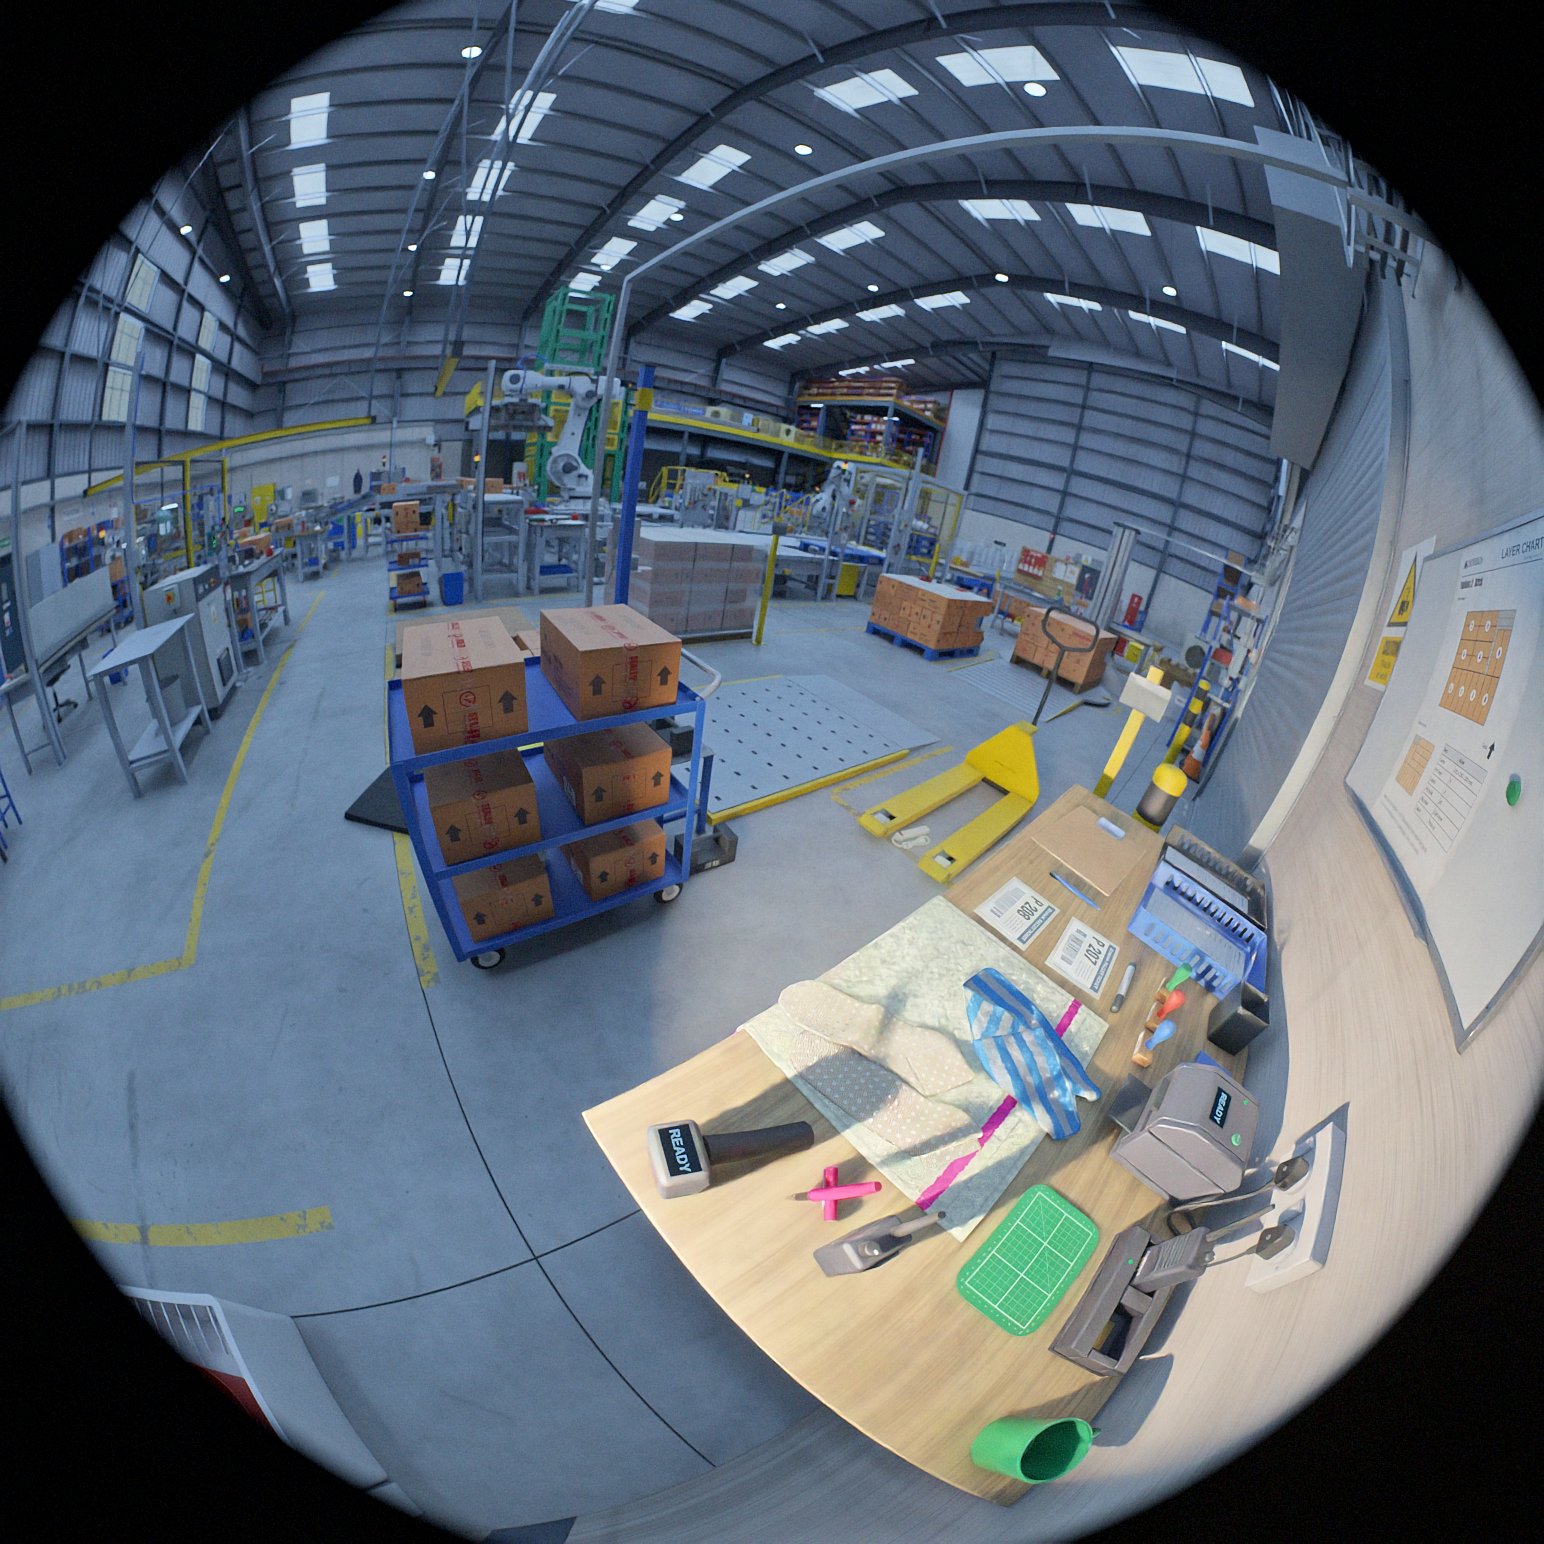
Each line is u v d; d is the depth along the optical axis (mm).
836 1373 211
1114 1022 617
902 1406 170
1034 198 5681
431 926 1457
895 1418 157
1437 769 288
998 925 796
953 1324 253
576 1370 443
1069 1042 582
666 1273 731
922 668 5051
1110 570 5838
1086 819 1165
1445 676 293
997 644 7043
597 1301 626
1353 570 858
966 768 3028
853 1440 260
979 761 3016
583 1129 1029
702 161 7245
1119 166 3320
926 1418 152
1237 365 8514
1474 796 178
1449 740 264
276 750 2002
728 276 13934
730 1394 456
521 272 12533
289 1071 810
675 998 1468
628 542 2028
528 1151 929
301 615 3938
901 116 4483
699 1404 421
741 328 20737
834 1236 352
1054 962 726
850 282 14677
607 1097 1129
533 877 1349
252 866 1344
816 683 4013
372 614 4146
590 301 16547
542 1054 1191
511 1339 466
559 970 1460
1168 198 3424
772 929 1798
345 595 4690
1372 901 387
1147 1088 465
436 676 906
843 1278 309
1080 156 3700
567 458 7440
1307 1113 271
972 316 15726
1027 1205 372
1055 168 4554
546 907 1430
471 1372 341
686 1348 558
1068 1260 298
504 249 10545
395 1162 758
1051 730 4212
